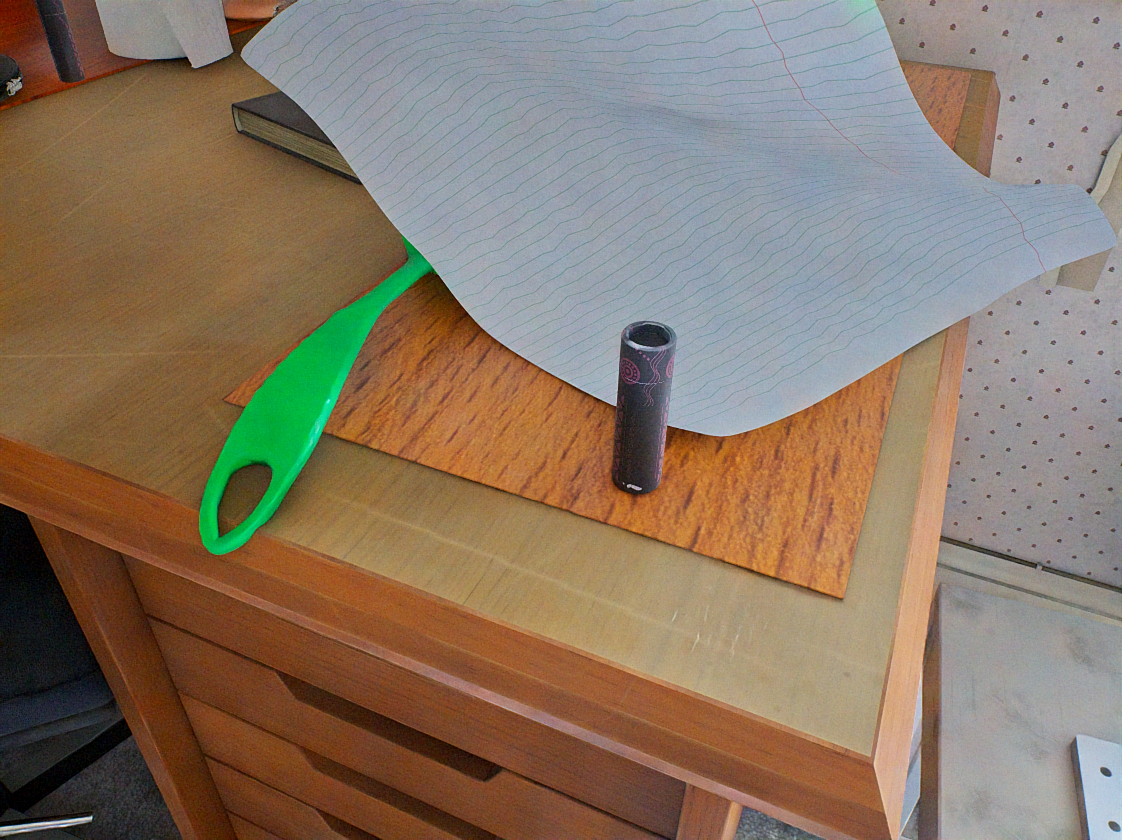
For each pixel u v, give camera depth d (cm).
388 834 59.2
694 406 38.6
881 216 48.1
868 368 41.9
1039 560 114.6
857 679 28.2
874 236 49.0
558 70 39.9
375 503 34.3
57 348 42.5
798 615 30.2
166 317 45.0
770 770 26.9
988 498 112.6
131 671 56.2
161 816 97.5
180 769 63.6
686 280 48.0
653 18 31.8
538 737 44.4
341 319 38.9
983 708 56.1
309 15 42.0
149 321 44.7
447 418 38.5
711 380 40.9
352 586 31.6
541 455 36.6
